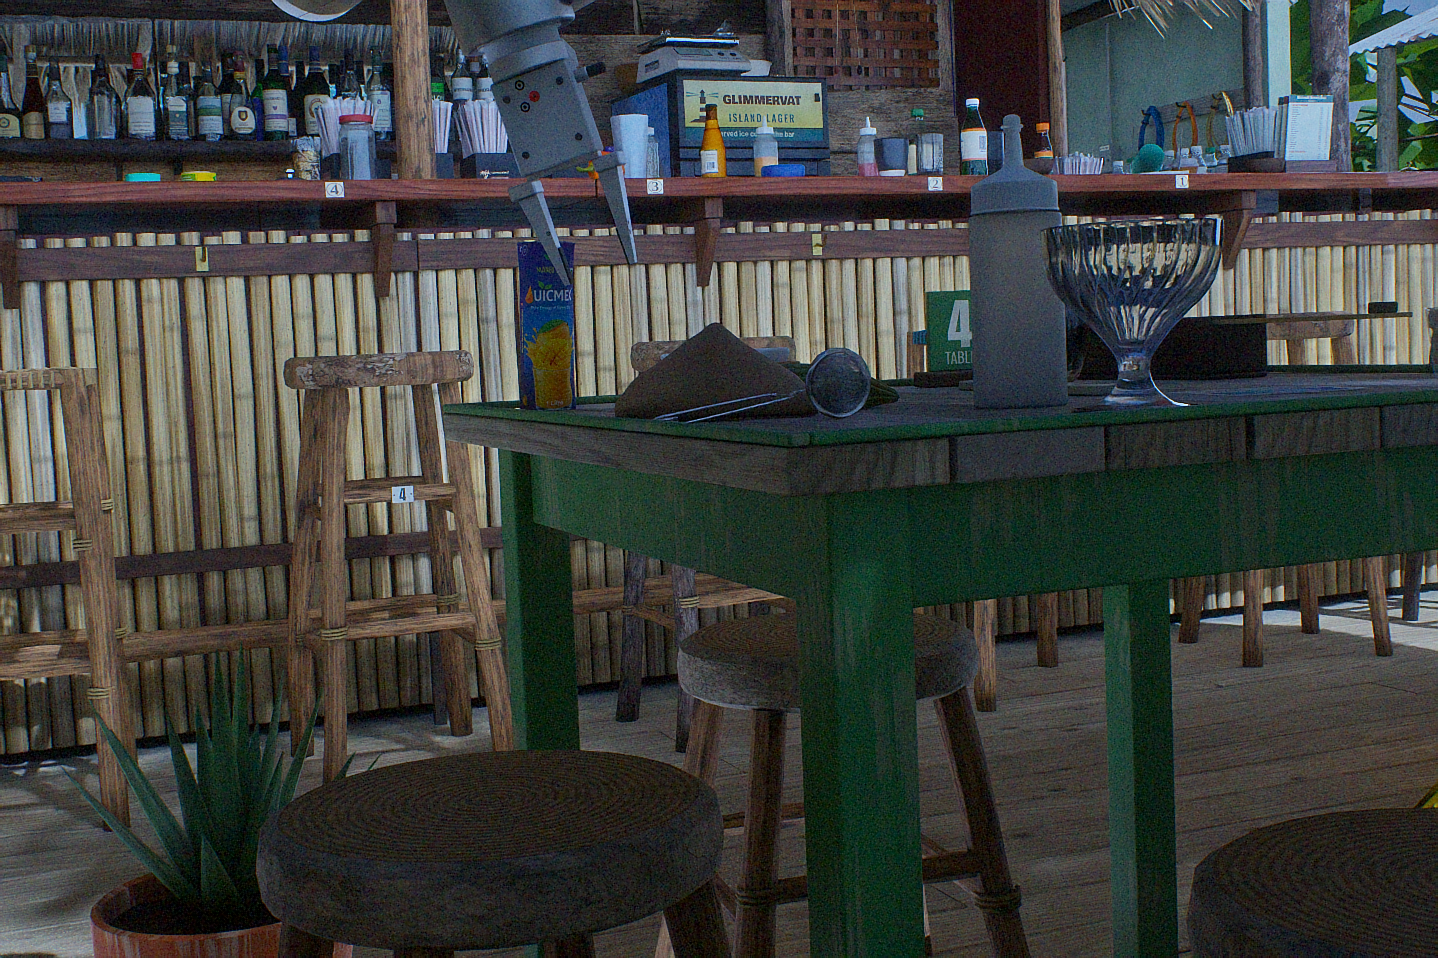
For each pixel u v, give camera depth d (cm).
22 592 351.2
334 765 318.0
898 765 104.7
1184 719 347.8
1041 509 109.5
